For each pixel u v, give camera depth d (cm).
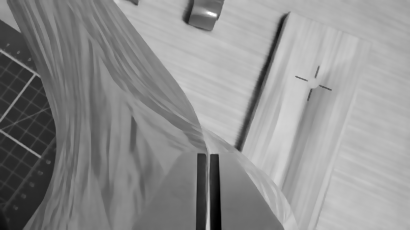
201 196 14.7
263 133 53.5
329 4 58.9
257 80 56.6
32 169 52.6
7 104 53.5
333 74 55.3
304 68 55.1
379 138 56.7
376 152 56.4
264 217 13.7
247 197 14.4
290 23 55.9
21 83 54.0
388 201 55.6
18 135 53.0
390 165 56.3
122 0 56.8
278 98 54.3
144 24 56.5
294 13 56.1
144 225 13.3
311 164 53.4
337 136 54.2
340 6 59.0
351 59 55.8
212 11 55.0
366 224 54.9
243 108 55.9
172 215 13.7
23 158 52.7
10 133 53.0
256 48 57.2
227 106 55.8
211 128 55.2
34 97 53.8
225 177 15.2
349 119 56.8
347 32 58.5
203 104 55.6
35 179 52.4
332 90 55.0
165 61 56.0
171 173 15.4
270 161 53.1
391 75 58.1
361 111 57.0
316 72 55.1
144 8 56.9
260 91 55.4
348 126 56.6
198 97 55.7
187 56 56.4
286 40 55.5
